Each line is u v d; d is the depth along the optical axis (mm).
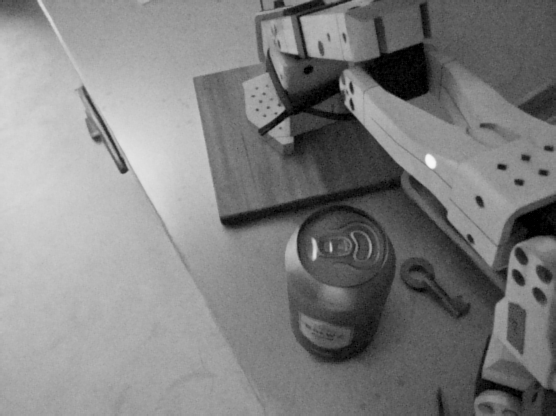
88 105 666
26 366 1301
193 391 1240
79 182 1619
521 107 453
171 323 1339
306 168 443
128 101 523
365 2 251
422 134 210
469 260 400
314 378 358
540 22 547
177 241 427
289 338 375
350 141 457
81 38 584
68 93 1849
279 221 431
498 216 167
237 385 1240
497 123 204
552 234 164
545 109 474
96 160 1665
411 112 221
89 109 662
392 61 246
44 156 1689
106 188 1599
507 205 164
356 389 352
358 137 459
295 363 365
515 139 197
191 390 1241
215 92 502
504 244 174
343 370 360
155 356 1293
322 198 431
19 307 1393
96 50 571
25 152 1705
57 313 1376
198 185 458
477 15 560
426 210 398
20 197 1602
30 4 2167
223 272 408
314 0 348
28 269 1457
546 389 180
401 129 216
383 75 247
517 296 174
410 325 374
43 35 2045
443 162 197
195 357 1285
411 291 389
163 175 467
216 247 421
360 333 314
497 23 551
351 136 460
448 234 386
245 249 419
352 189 430
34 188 1618
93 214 1547
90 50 571
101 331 1340
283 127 451
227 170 448
